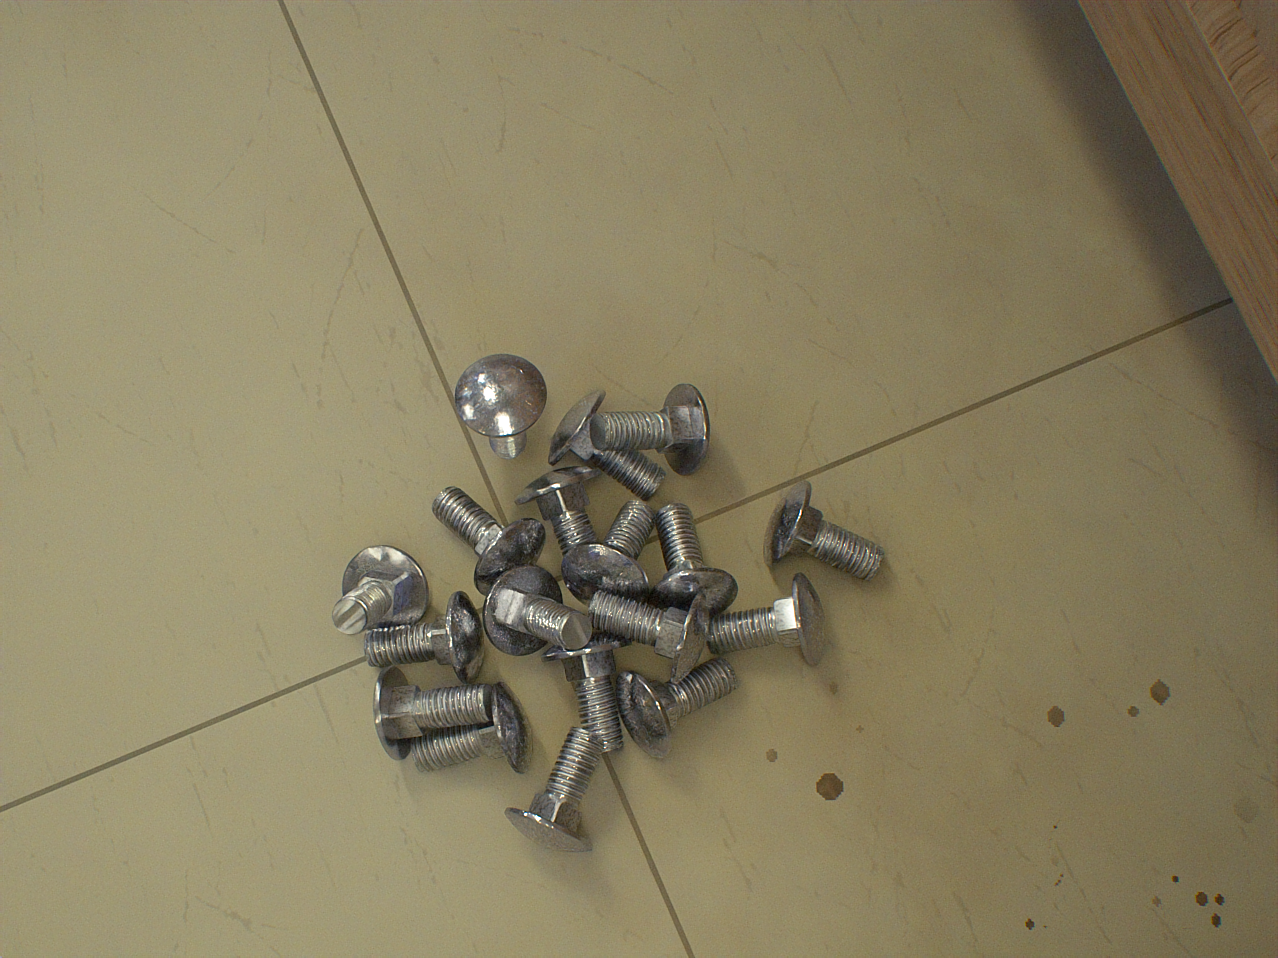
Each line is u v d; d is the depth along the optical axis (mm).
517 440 935
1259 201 746
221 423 954
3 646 935
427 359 958
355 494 945
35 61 993
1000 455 942
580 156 977
